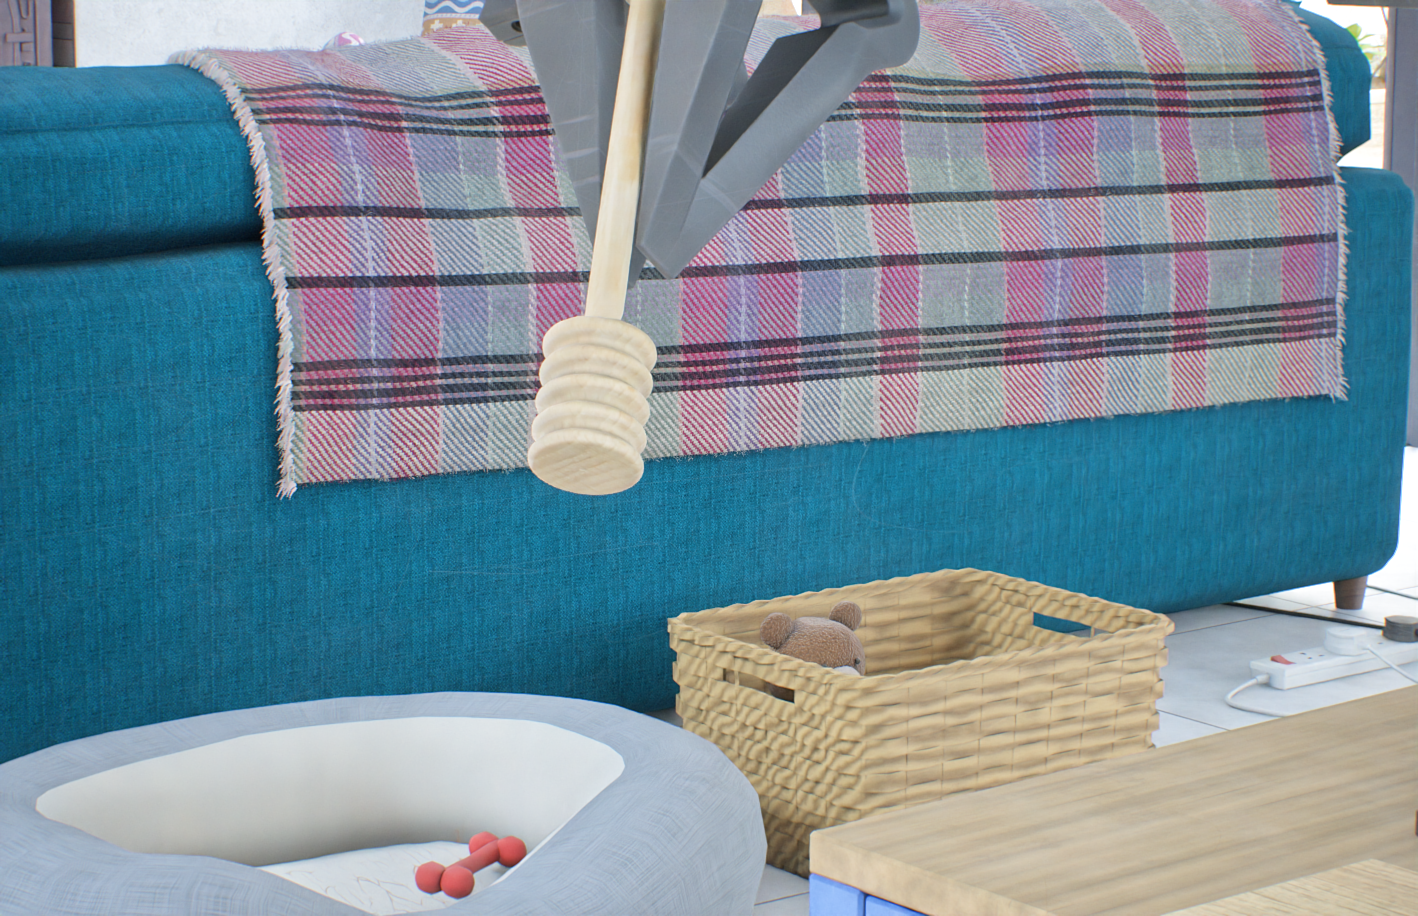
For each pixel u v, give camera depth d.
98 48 7.301
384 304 3.580
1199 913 0.911
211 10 7.460
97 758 3.194
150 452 3.439
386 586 3.642
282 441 3.521
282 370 3.514
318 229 3.538
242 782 3.255
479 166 3.703
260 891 2.837
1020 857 1.178
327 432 3.550
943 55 4.162
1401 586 4.876
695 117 0.594
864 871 1.187
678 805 3.092
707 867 3.076
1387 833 1.207
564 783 3.276
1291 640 4.535
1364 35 15.233
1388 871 0.948
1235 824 1.219
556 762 3.304
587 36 0.615
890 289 4.015
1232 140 4.398
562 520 3.780
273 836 3.266
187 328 3.452
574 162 0.608
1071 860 1.174
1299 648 4.489
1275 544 4.530
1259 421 4.470
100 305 3.394
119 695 3.460
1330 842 1.196
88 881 2.823
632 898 3.017
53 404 3.366
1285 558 4.548
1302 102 4.476
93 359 3.389
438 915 2.958
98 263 3.442
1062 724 3.505
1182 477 4.392
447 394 3.641
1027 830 1.211
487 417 3.676
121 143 3.448
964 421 4.115
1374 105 14.694
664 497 3.865
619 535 3.834
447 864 3.286
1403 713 1.378
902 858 1.177
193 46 7.445
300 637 3.586
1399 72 6.002
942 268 4.059
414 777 3.357
